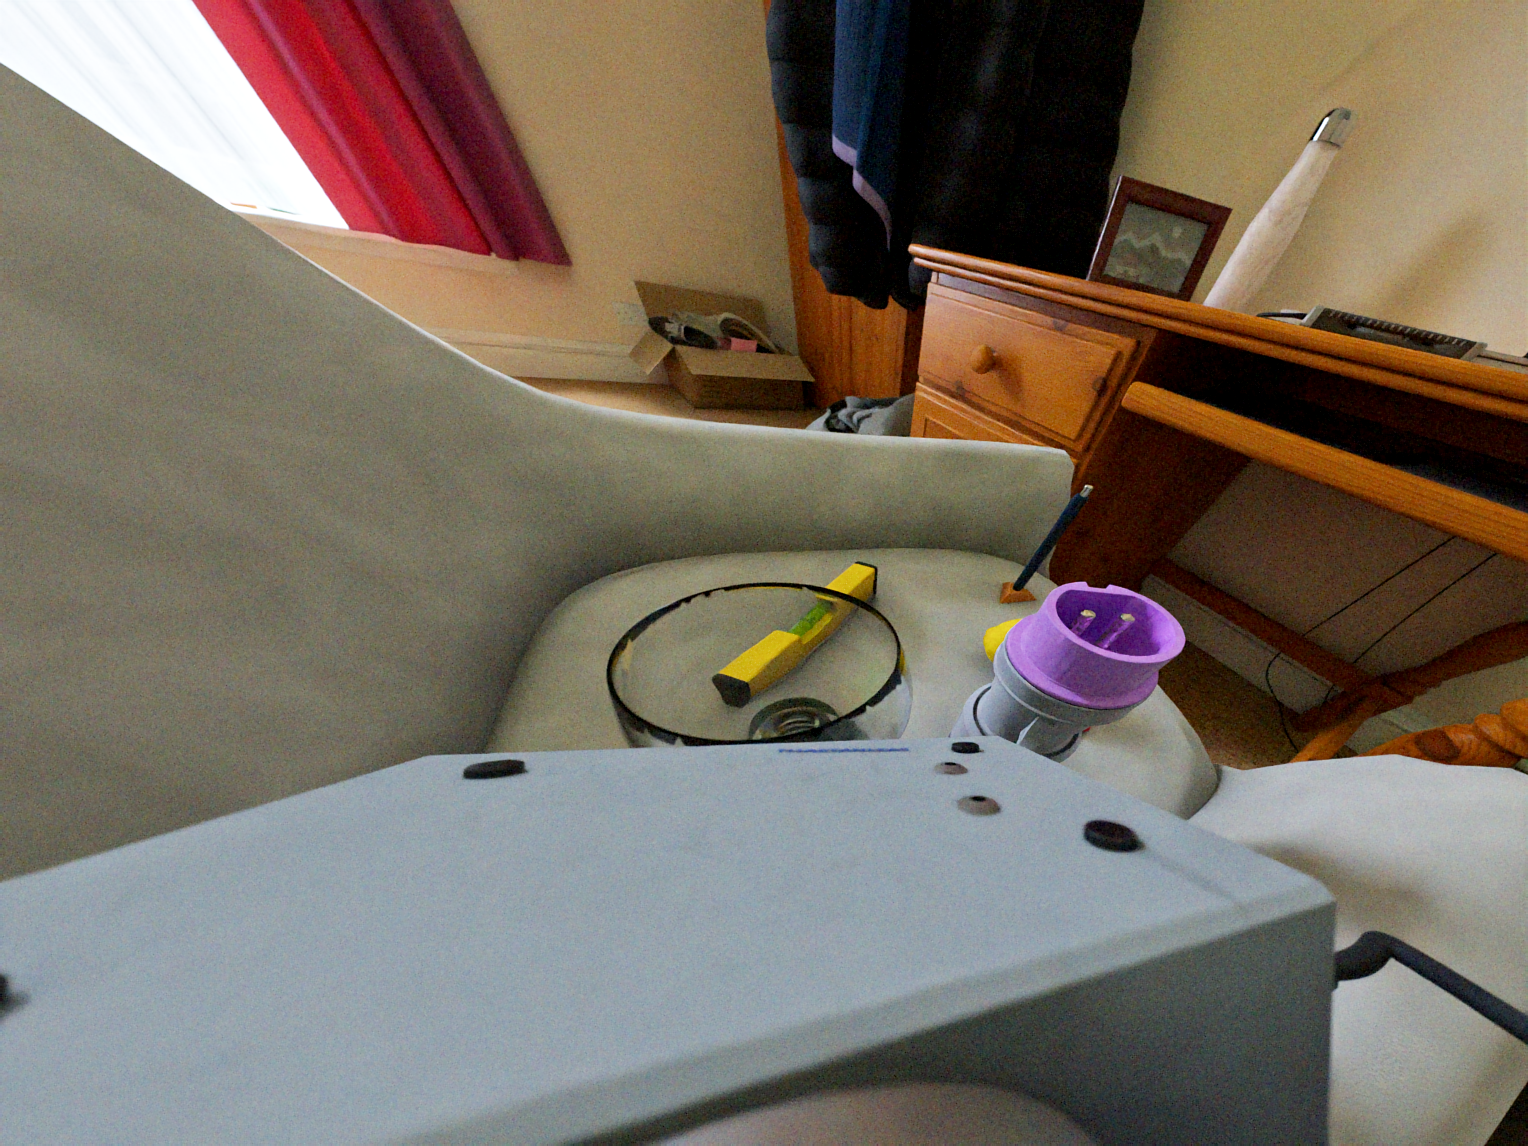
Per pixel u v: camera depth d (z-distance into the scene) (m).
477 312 1.507
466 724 0.206
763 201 1.634
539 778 0.060
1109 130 0.727
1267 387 0.648
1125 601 0.145
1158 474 0.701
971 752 0.088
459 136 1.191
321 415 0.190
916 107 0.803
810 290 1.643
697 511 0.330
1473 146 0.544
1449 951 0.121
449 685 0.207
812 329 1.759
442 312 1.469
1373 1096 0.094
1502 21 0.498
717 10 1.269
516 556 0.272
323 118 1.057
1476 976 0.115
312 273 0.188
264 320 0.175
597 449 0.284
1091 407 0.519
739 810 0.052
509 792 0.054
